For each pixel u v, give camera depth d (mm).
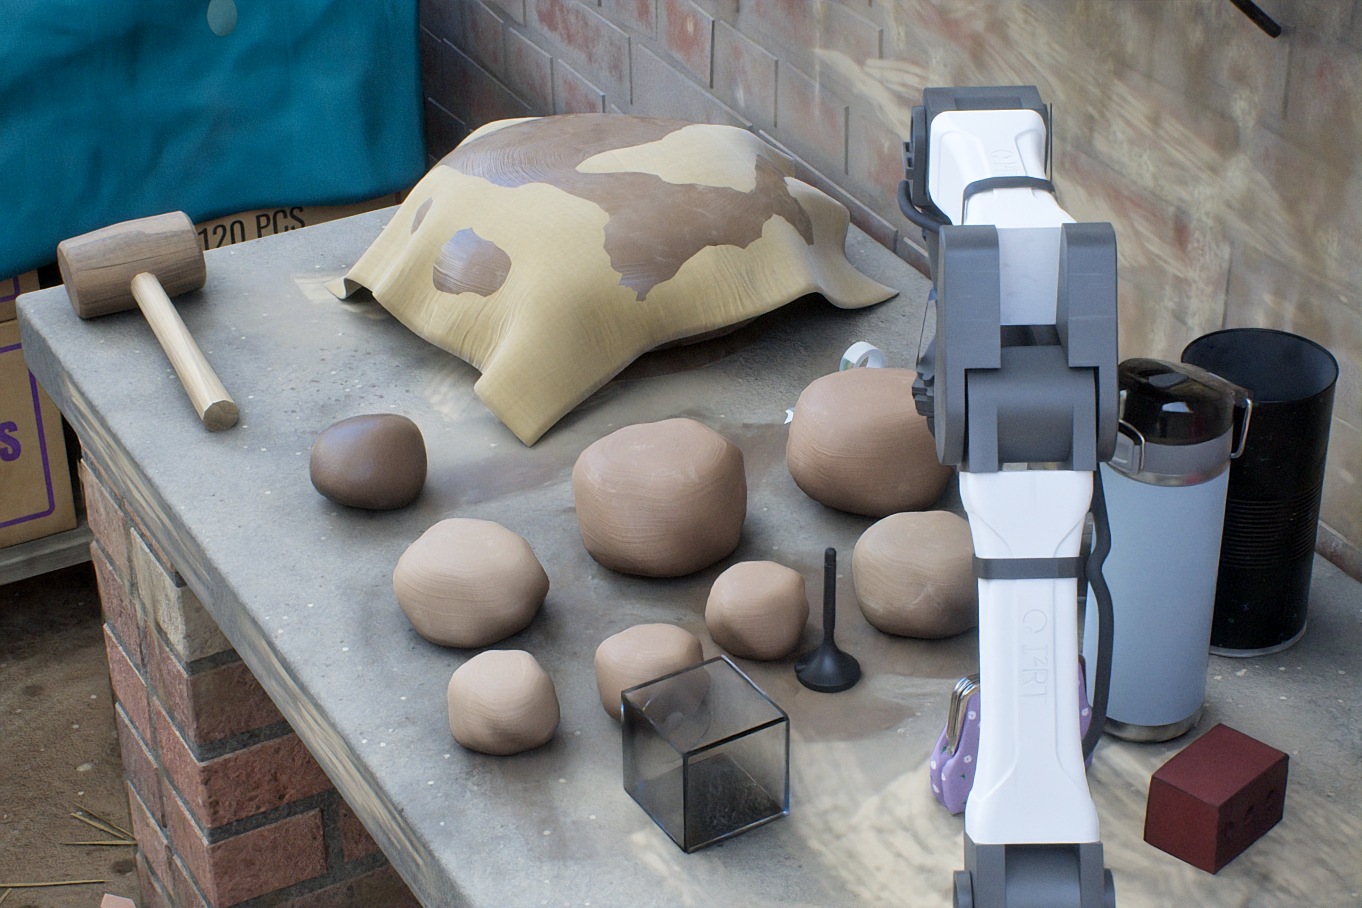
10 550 3145
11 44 2849
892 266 2383
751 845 1706
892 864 1688
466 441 2136
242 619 1969
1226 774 1678
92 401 2207
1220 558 1837
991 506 1432
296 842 2436
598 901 1663
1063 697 1435
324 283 2365
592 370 2161
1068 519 1432
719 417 2163
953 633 1887
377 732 1813
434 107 3350
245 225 3111
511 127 2357
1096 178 2150
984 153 1544
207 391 2152
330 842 2459
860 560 1894
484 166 2279
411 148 3134
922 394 1731
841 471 1991
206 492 2076
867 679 1855
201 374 2171
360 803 1819
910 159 1656
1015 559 1431
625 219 2193
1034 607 1432
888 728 1808
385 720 1824
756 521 2030
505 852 1704
